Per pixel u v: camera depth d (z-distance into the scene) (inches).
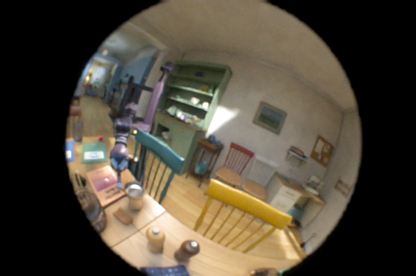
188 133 64.43
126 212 8.64
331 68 20.64
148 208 11.74
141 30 32.36
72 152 6.71
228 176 59.53
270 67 59.79
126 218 7.81
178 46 71.61
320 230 22.40
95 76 137.53
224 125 75.56
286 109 59.55
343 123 37.07
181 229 11.06
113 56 100.47
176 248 7.79
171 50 69.21
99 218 3.86
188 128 64.19
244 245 31.49
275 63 54.66
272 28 25.57
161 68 28.22
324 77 31.71
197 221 17.29
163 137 77.70
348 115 30.02
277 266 5.49
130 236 6.02
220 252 8.96
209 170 78.62
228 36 46.90
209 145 60.32
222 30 42.11
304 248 22.19
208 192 17.29
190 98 82.24
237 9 20.85
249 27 32.29
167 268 4.18
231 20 30.82
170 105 90.00
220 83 63.47
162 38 52.91
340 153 36.73
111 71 173.99
